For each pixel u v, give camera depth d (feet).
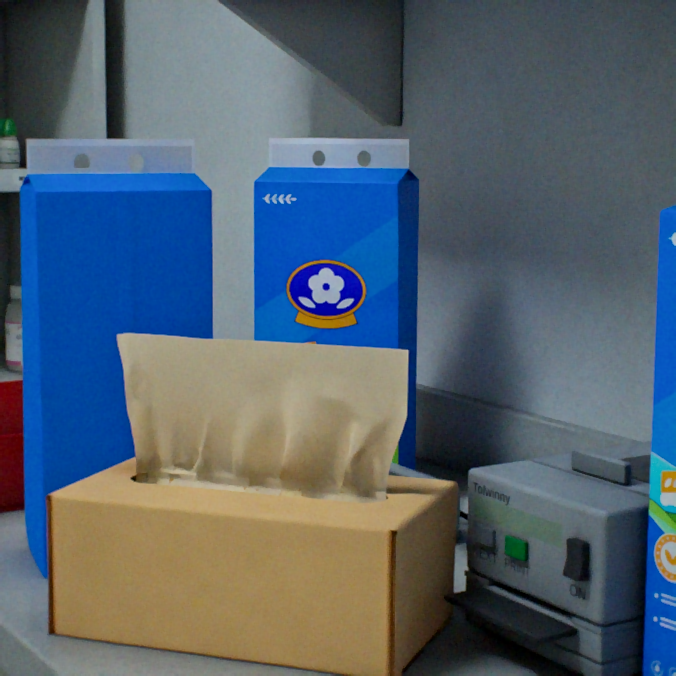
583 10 3.985
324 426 3.036
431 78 4.604
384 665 2.812
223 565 2.903
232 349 3.068
